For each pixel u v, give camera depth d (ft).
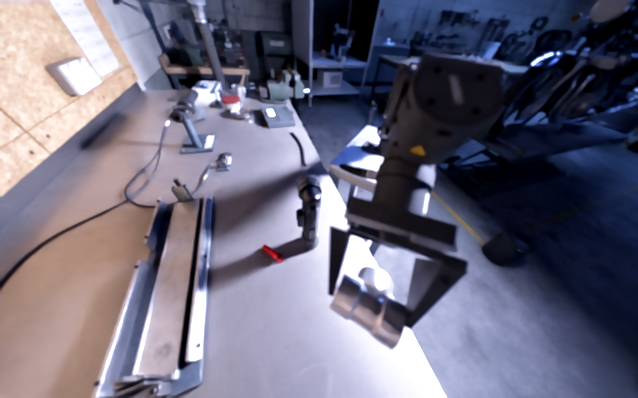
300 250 1.586
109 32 2.996
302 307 1.287
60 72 2.001
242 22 12.068
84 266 1.344
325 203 1.996
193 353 1.021
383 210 0.563
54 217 1.592
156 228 1.515
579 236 5.925
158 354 1.008
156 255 1.411
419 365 1.127
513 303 4.265
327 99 12.779
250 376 1.029
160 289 1.226
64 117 2.055
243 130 2.938
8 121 1.587
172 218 1.606
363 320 0.644
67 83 2.070
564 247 5.555
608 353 3.743
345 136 9.228
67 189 1.813
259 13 12.046
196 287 1.214
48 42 2.029
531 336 3.830
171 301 1.185
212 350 1.089
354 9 11.150
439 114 0.398
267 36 11.262
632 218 6.796
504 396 3.162
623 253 5.600
